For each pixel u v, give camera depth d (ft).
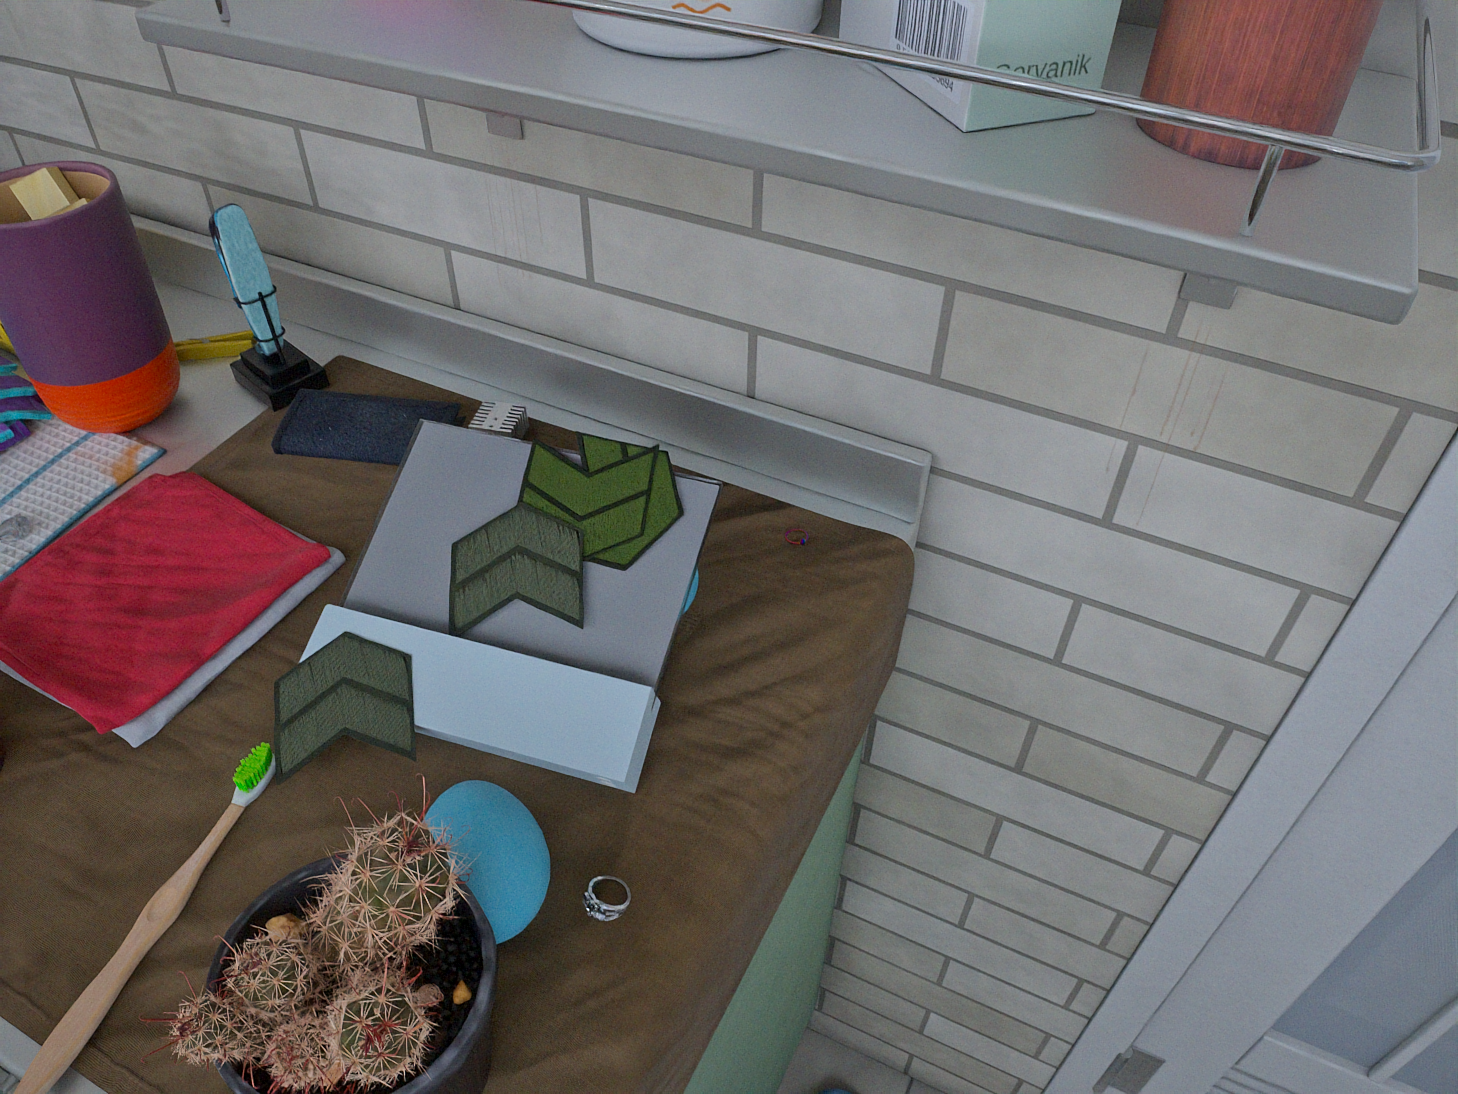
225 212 2.185
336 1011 1.121
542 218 2.193
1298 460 1.781
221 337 2.603
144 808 1.682
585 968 1.512
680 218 2.040
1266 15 1.026
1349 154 0.928
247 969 1.150
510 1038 1.438
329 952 1.223
